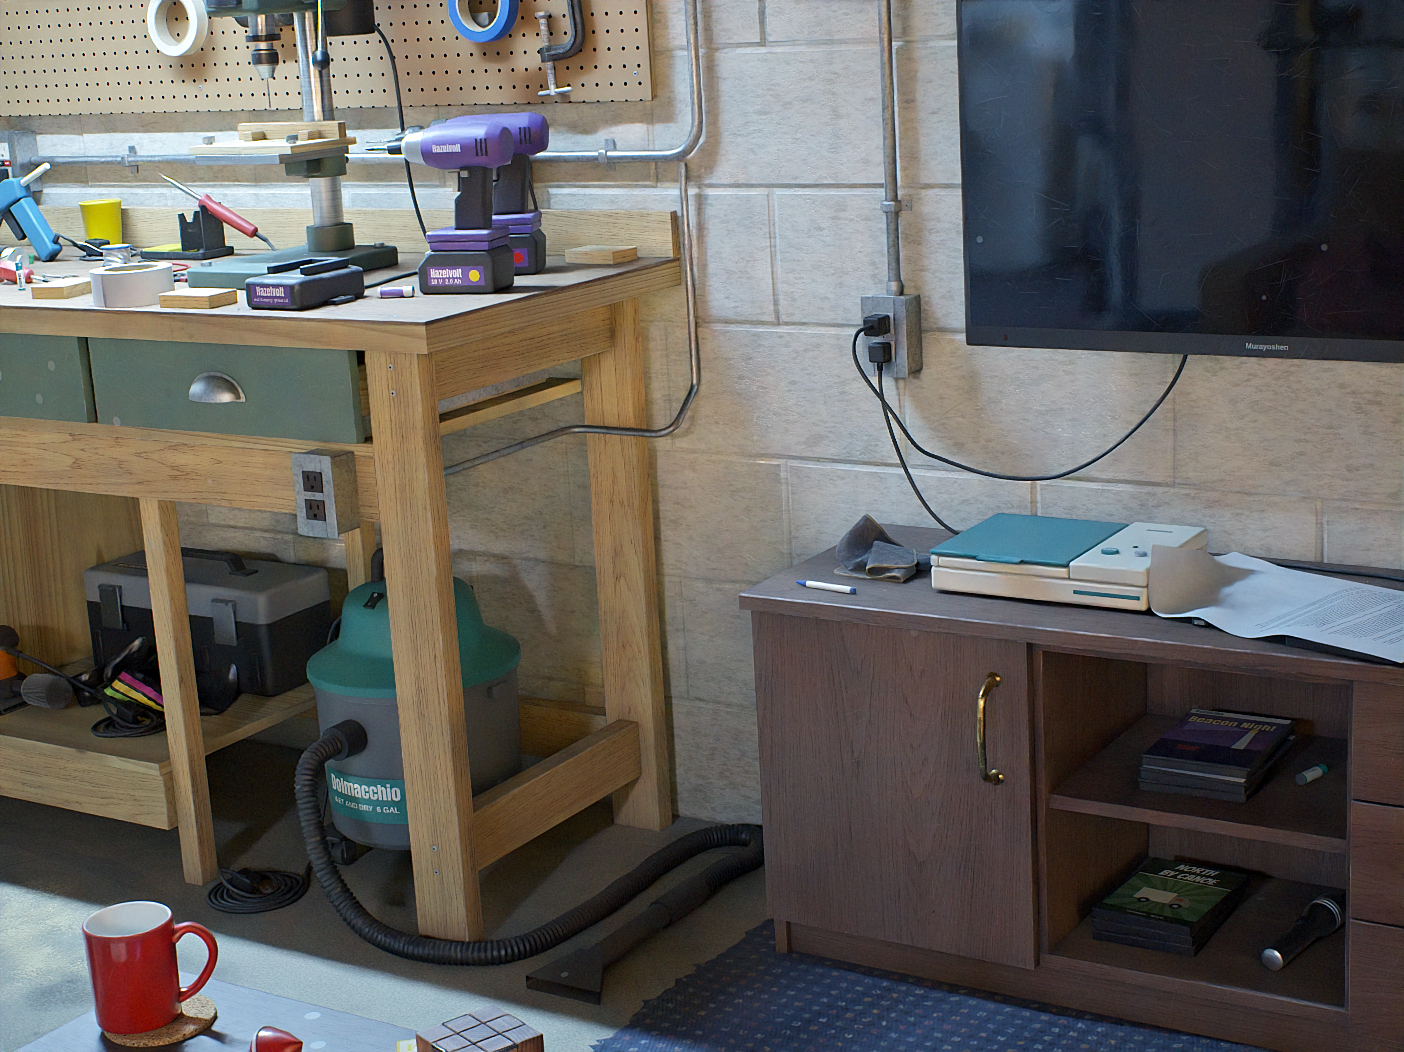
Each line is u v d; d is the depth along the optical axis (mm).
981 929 2874
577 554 3592
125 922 2047
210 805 3440
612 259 3304
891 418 3229
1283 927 2889
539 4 3356
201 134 3813
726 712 3508
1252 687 2997
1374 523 2888
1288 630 2595
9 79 3993
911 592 2897
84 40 3873
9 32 3966
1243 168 2772
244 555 3992
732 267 3313
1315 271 2754
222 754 4034
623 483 3424
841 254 3211
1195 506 3013
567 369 3517
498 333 2990
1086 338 2935
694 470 3434
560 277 3198
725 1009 2920
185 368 3147
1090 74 2848
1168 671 3057
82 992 3095
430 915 3167
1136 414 3027
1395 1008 2597
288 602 3683
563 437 3552
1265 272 2787
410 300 3057
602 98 3335
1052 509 3127
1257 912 2938
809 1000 2931
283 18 3565
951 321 3143
